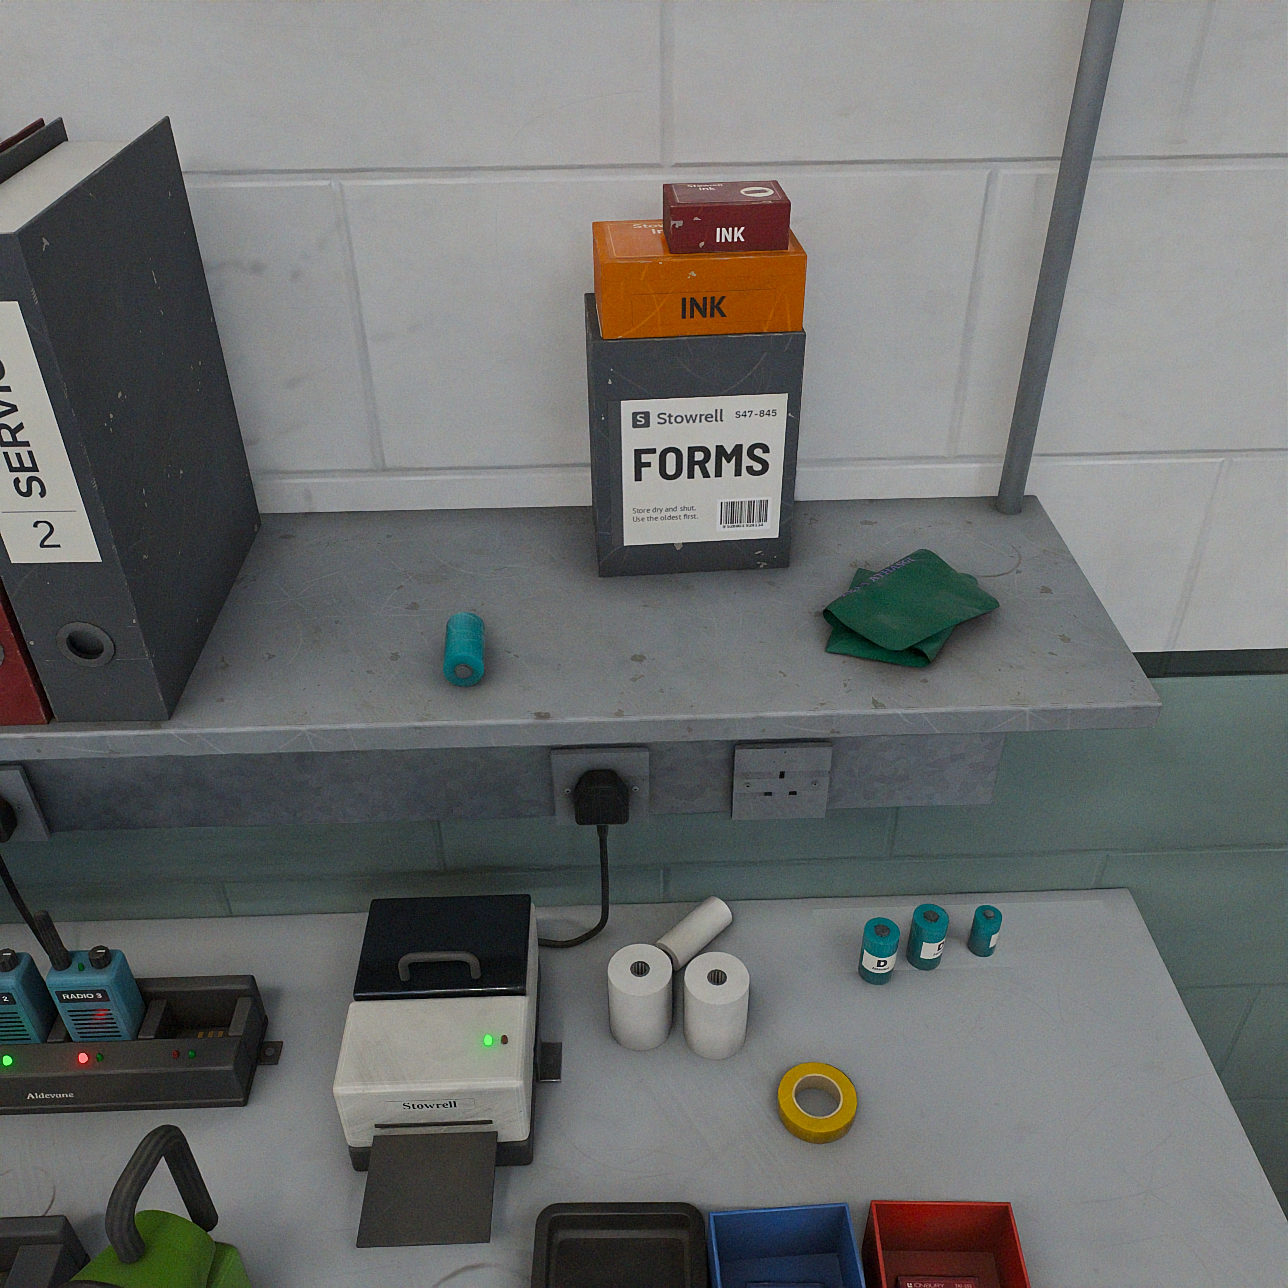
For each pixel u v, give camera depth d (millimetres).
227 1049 1031
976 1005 1132
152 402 725
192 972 1169
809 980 1156
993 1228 917
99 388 653
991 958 1176
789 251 752
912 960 1165
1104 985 1149
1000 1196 980
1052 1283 924
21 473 641
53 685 726
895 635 776
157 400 733
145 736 738
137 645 710
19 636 708
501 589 861
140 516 705
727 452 821
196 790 1062
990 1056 1087
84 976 1002
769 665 786
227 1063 1020
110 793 1060
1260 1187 985
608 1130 1030
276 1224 966
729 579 869
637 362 777
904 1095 1056
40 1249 894
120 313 682
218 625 827
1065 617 828
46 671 719
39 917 971
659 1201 979
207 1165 1007
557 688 767
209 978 1077
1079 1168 999
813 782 1065
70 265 621
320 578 874
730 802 1093
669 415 800
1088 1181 990
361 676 779
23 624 699
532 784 1072
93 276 648
